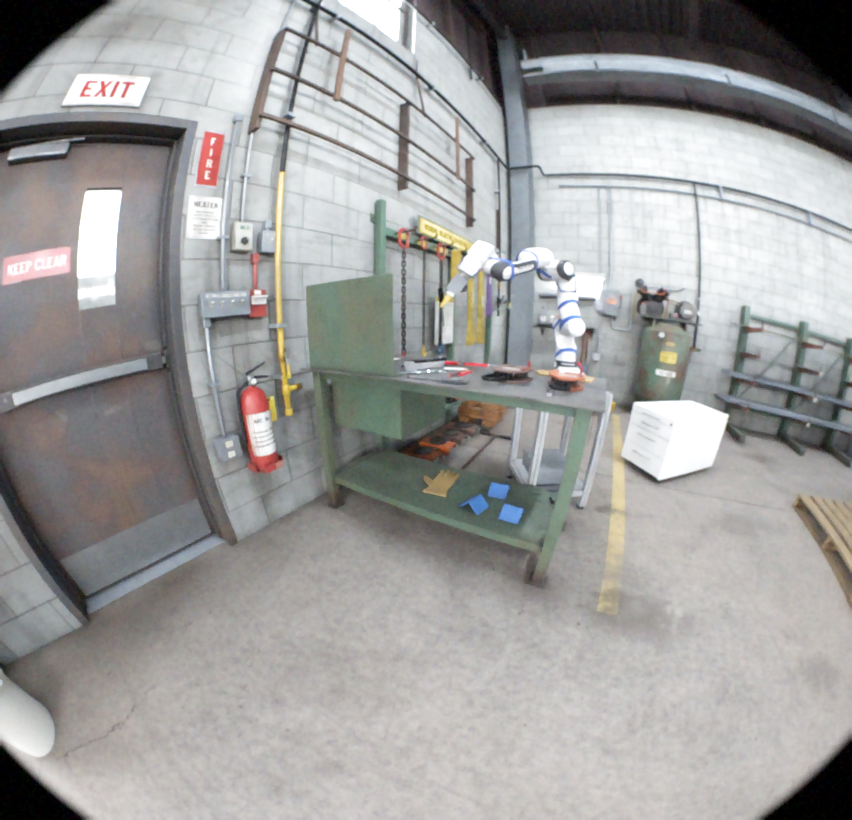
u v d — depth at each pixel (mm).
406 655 850
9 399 461
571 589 1105
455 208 2308
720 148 1758
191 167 736
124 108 346
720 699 412
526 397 924
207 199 860
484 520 1298
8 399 457
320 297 1264
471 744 519
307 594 1094
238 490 1333
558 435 2814
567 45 1962
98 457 839
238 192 960
